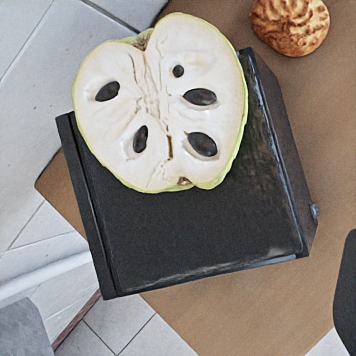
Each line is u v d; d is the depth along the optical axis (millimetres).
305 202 379
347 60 431
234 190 320
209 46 272
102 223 351
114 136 293
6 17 328
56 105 460
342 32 431
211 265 328
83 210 356
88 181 353
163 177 284
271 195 313
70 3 369
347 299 98
